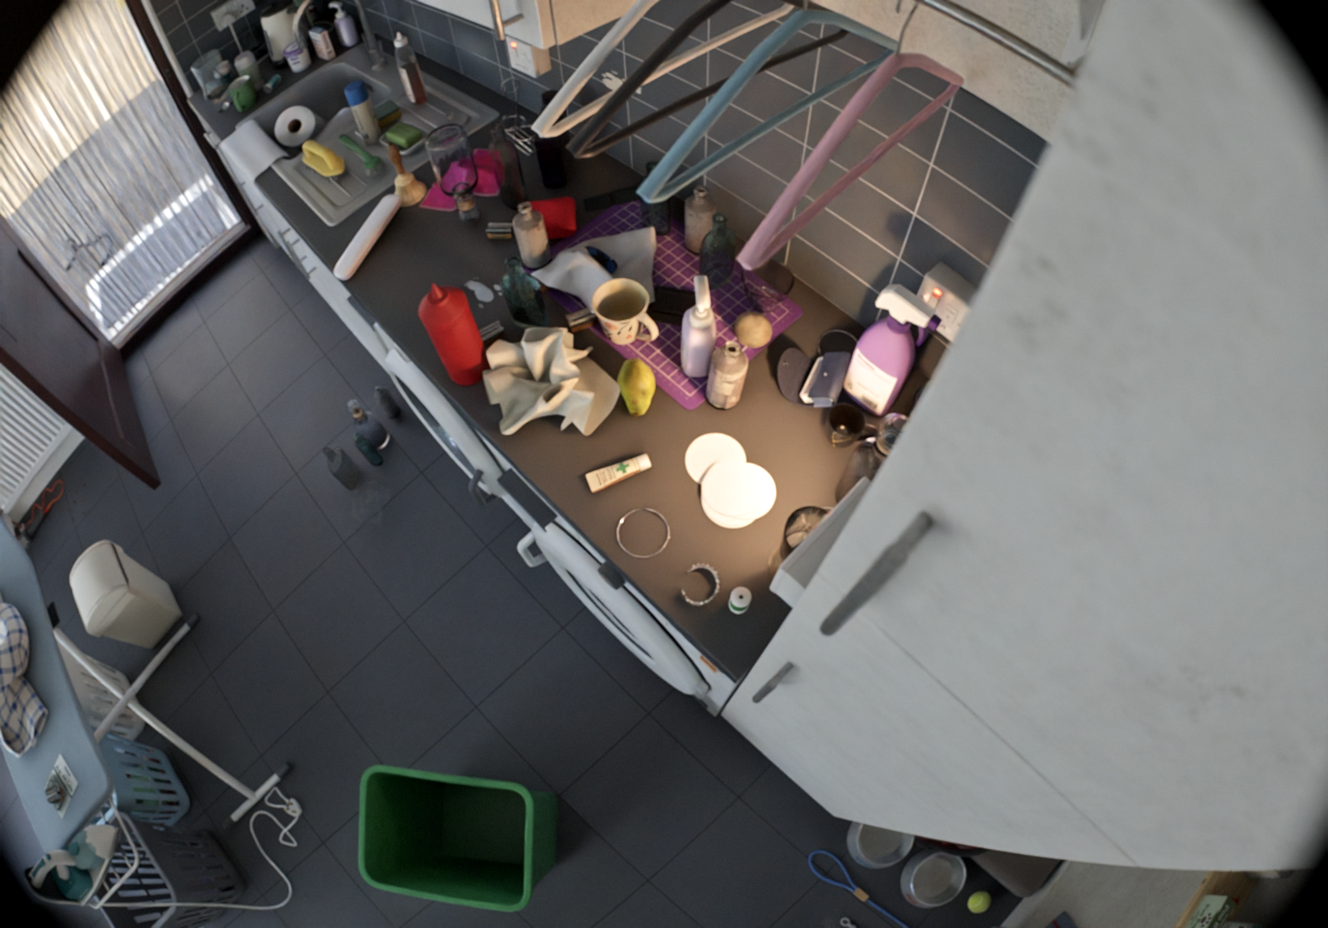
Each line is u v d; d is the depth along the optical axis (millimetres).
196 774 1760
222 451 2248
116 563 1682
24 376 1347
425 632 1979
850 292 1199
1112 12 109
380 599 2021
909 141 850
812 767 1253
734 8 876
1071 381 213
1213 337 150
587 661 1942
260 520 2133
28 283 1591
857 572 472
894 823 1060
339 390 2332
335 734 1844
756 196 1199
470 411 1184
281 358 2405
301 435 2262
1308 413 131
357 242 1323
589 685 1913
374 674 1924
